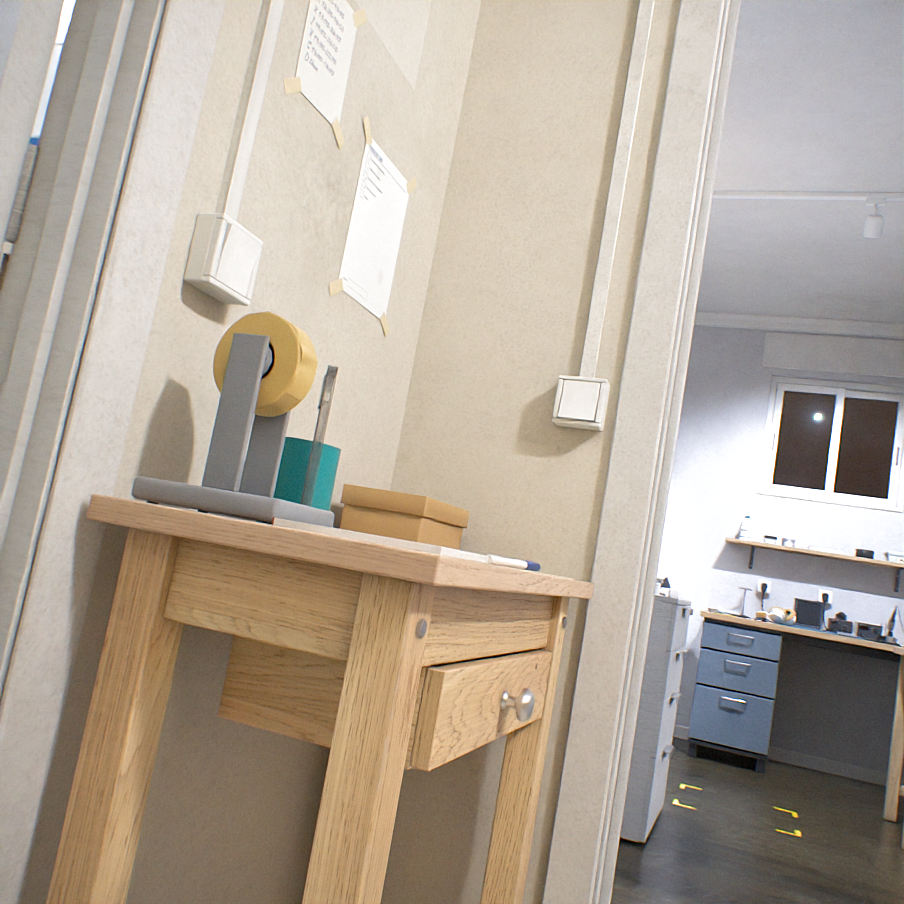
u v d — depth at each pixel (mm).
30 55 751
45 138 763
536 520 1231
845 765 4722
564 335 1267
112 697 699
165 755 879
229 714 780
